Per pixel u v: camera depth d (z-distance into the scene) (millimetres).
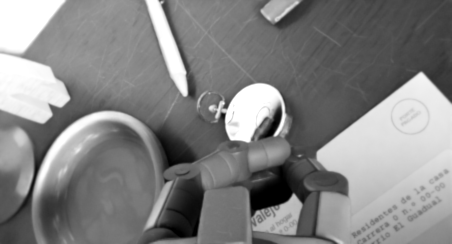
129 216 378
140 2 439
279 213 331
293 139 341
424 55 313
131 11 441
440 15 314
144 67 419
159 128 397
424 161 297
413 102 308
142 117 407
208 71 387
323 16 352
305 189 233
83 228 397
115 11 451
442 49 309
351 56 336
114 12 451
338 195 224
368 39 333
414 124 304
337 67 338
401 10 327
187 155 378
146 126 371
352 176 314
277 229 329
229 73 378
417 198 294
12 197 443
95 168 406
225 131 368
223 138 367
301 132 339
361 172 312
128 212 380
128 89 421
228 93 374
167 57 394
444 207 286
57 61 471
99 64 444
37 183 402
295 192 250
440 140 295
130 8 443
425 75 310
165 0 426
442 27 312
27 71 408
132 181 385
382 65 324
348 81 332
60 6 508
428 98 304
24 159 448
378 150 311
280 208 332
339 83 335
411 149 302
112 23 449
